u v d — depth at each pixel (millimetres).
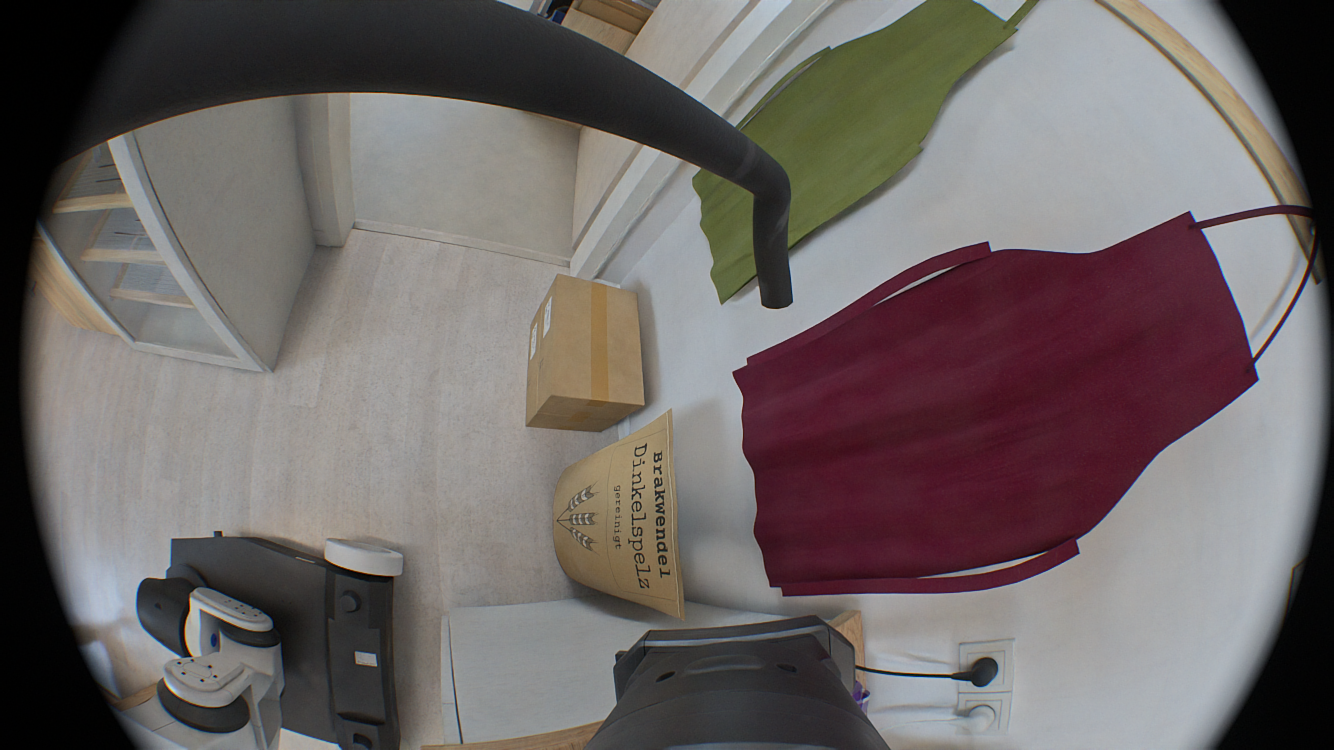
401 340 921
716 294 897
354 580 501
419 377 923
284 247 599
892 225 519
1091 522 212
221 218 299
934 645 363
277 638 303
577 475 867
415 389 905
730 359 831
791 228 643
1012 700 229
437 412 923
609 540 712
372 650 467
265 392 614
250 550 383
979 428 357
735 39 621
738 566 726
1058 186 281
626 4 1205
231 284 388
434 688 610
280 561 427
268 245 513
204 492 400
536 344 1054
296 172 542
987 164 370
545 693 340
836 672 105
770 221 61
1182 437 137
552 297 972
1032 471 286
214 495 422
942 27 347
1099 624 174
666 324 1077
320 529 613
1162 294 153
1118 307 207
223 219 307
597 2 1075
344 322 823
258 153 349
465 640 511
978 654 297
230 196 307
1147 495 170
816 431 549
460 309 1065
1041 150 292
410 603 685
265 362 591
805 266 674
